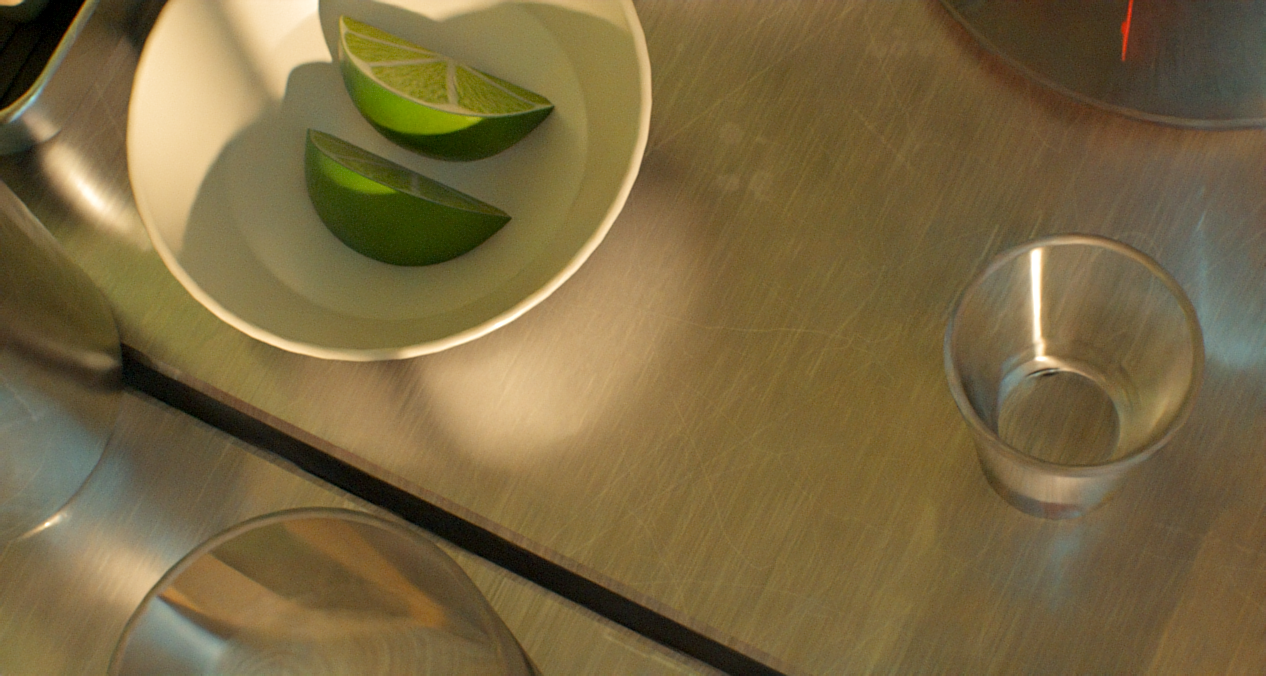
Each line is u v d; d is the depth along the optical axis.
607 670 0.476
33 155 0.533
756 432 0.489
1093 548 0.471
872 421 0.486
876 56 0.514
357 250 0.503
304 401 0.504
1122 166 0.498
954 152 0.504
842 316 0.495
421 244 0.494
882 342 0.492
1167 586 0.467
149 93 0.490
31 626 0.495
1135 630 0.465
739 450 0.488
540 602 0.482
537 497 0.490
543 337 0.502
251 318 0.469
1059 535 0.473
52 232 0.525
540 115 0.501
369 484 0.516
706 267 0.502
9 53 0.535
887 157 0.506
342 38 0.504
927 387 0.487
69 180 0.529
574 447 0.493
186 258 0.477
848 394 0.489
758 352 0.494
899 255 0.498
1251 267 0.487
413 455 0.497
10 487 0.477
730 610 0.477
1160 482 0.474
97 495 0.503
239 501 0.498
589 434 0.493
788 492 0.483
